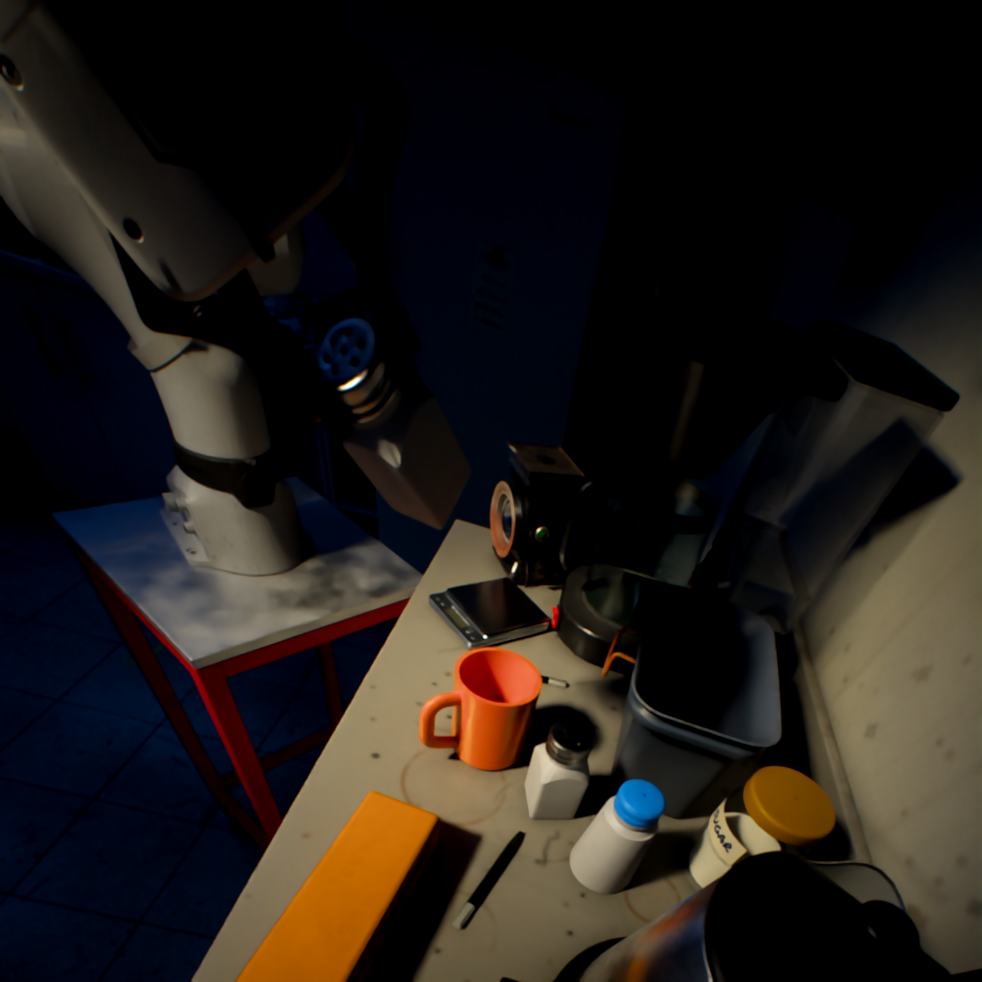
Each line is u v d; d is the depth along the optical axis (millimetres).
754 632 501
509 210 1075
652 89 1273
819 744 550
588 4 993
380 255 213
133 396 1623
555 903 427
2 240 1427
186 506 658
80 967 1099
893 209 622
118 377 1586
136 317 493
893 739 467
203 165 172
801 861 223
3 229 1437
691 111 1291
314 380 245
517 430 1392
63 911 1155
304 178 180
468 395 1345
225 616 648
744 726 437
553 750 409
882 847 448
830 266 897
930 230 611
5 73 149
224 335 223
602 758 539
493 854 441
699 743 396
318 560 760
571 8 981
